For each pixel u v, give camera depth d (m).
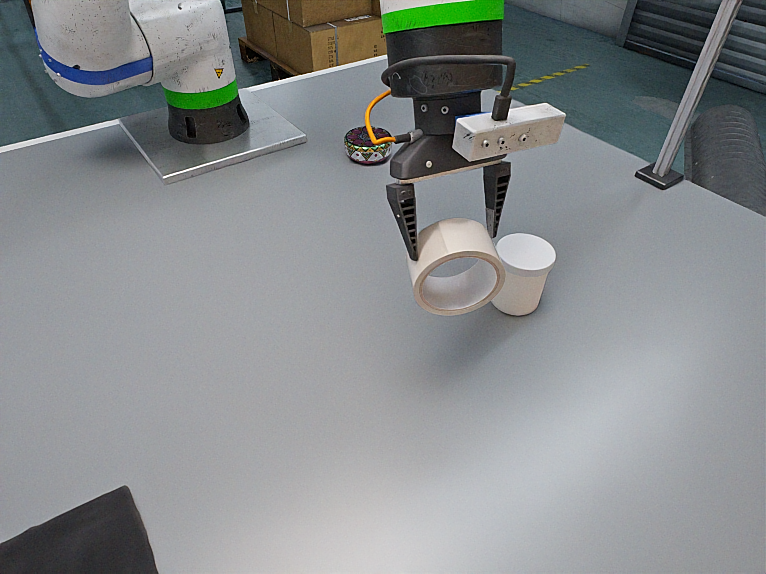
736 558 0.462
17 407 0.569
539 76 3.241
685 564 0.458
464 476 0.516
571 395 0.589
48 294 0.701
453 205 0.870
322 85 1.242
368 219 0.838
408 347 0.639
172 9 0.833
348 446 0.539
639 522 0.484
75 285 0.715
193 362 0.618
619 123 2.762
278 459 0.527
